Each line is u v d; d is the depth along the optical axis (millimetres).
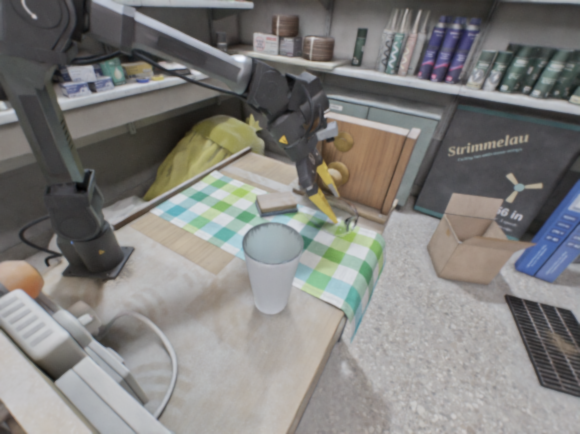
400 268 1574
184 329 433
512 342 1252
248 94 432
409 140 551
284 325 446
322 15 1864
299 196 745
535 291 1492
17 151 1028
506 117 1558
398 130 578
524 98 1346
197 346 413
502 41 1486
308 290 501
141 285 493
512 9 1408
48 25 285
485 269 1443
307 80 461
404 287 1468
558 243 1439
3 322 213
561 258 1461
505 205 1724
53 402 160
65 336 208
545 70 1289
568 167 1510
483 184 1740
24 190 1383
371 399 1041
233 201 709
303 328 444
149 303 466
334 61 1812
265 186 777
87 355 233
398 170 594
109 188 1764
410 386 1084
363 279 534
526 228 1716
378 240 618
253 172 836
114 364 286
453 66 1458
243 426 338
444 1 1521
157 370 384
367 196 681
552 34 1382
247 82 411
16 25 276
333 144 655
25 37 283
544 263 1520
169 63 1498
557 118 1533
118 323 435
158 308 459
